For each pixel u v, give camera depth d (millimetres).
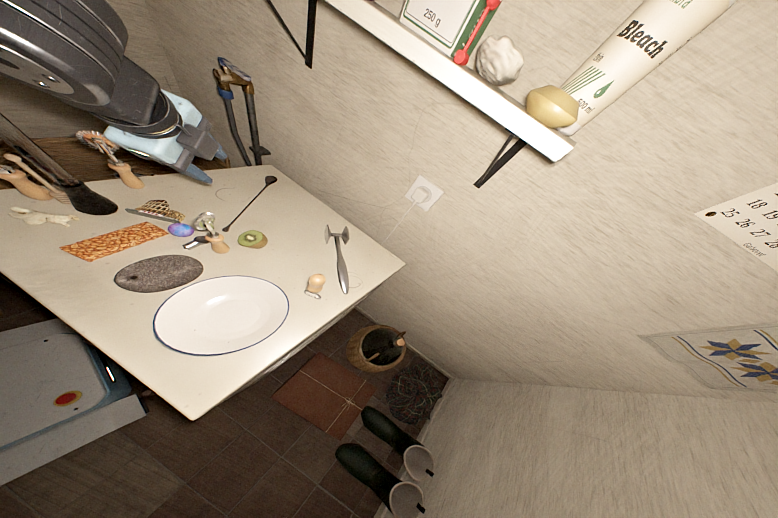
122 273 321
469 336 890
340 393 885
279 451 845
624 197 351
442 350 1121
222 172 559
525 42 295
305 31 428
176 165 263
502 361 889
